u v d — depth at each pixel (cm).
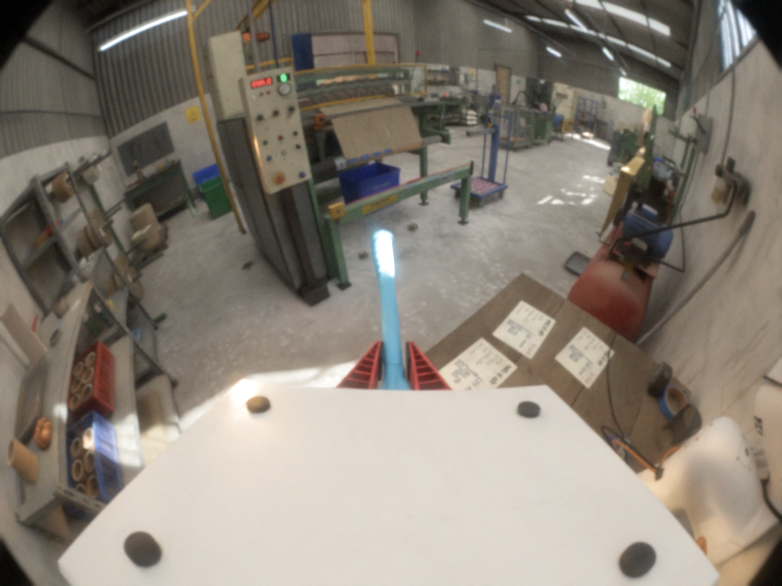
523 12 508.8
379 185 273.8
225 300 205.3
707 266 63.8
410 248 236.9
